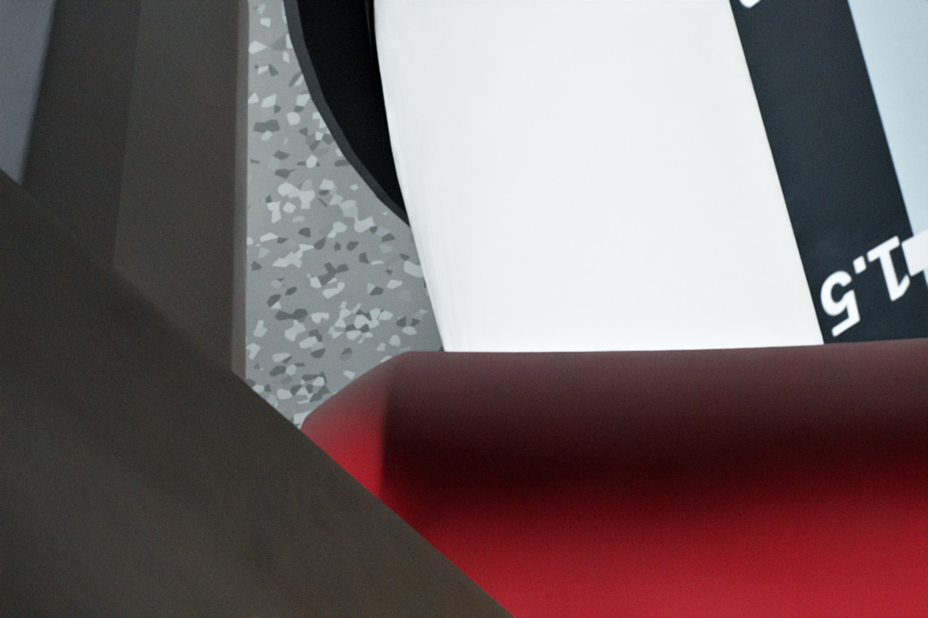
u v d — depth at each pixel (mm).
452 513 97
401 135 356
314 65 391
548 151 312
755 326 282
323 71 393
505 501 97
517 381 101
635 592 96
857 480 96
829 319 276
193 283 75
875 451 96
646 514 97
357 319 472
